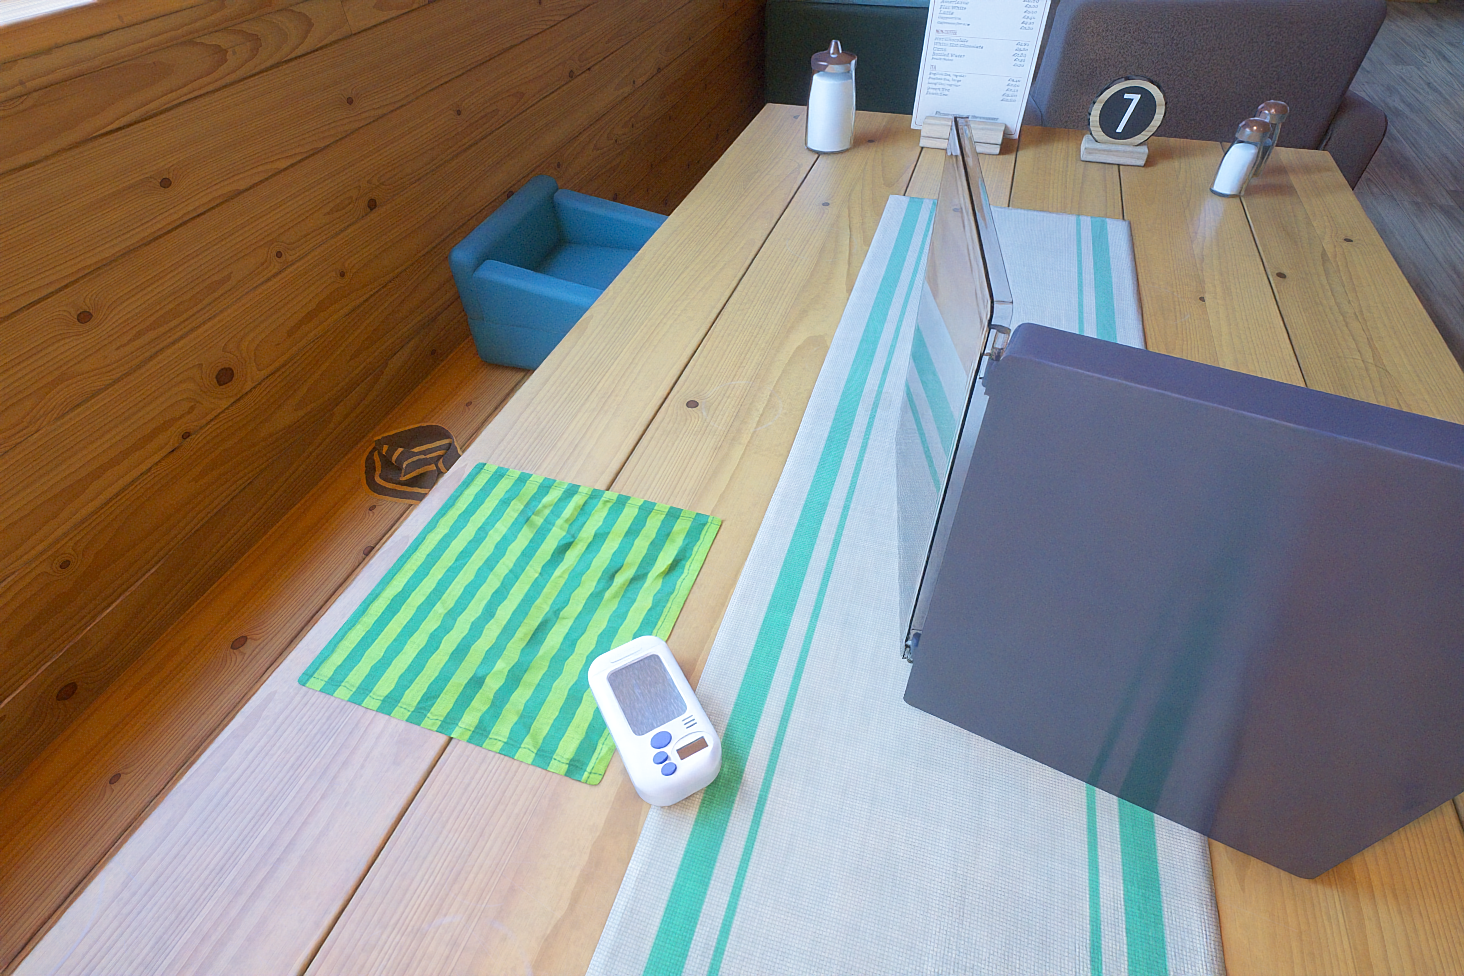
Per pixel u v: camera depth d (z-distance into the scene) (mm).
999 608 336
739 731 418
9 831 681
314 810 394
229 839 384
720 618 475
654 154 2030
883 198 914
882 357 672
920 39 2286
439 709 433
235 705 770
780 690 436
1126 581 290
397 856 376
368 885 366
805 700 431
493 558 514
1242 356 662
